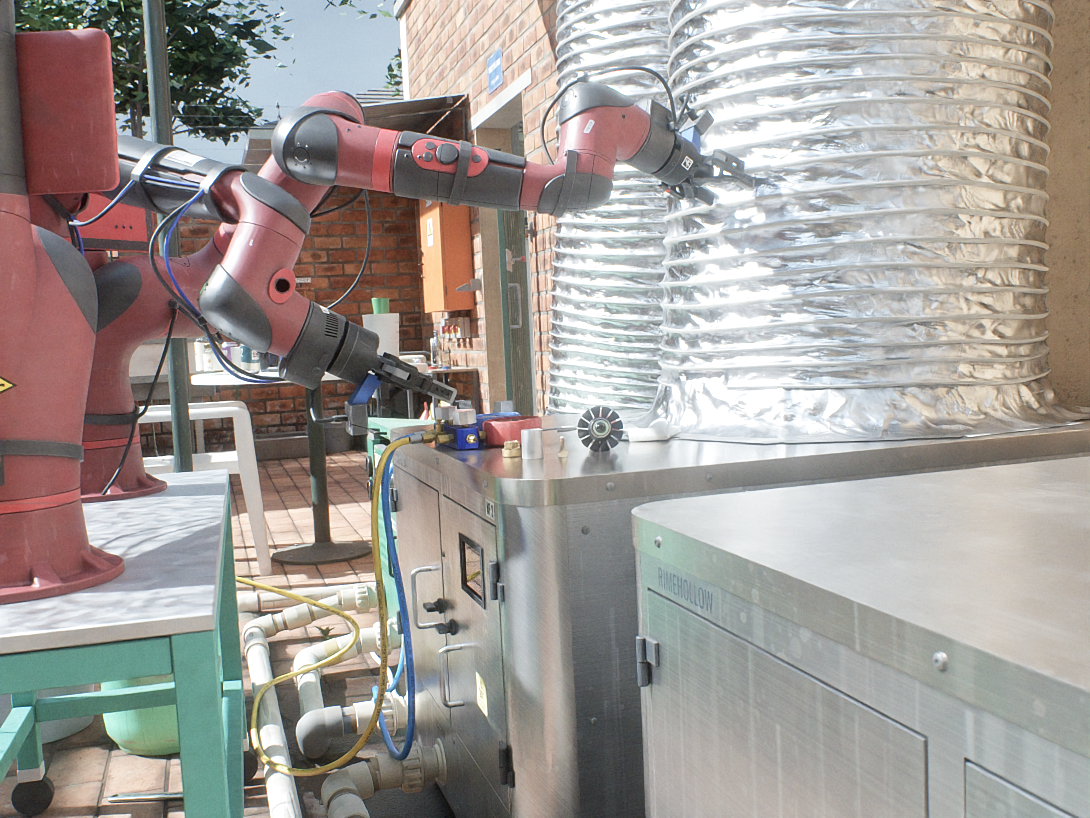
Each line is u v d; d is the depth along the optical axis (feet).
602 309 9.004
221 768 3.075
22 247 3.451
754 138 5.690
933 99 5.348
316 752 6.847
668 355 6.403
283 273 4.415
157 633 3.005
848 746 2.342
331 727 6.771
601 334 9.034
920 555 2.668
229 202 4.517
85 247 5.528
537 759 4.493
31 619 3.054
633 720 4.552
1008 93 5.519
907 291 5.408
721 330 5.862
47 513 3.434
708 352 5.952
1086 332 6.950
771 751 2.678
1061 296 7.133
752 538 2.981
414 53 26.565
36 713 6.263
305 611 9.765
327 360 4.541
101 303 5.309
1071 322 7.066
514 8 18.358
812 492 3.723
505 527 4.497
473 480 4.912
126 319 5.390
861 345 5.453
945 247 5.425
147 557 3.895
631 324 8.889
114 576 3.556
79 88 3.500
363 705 6.894
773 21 5.541
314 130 4.905
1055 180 7.112
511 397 15.073
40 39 3.494
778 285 5.629
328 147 4.896
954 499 3.449
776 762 2.657
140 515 4.895
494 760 4.907
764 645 2.683
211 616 3.044
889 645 2.168
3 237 3.395
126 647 2.990
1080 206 6.925
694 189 5.763
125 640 3.004
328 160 4.913
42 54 3.494
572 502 4.404
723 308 5.861
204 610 3.071
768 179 5.639
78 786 6.708
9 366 3.385
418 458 6.168
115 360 5.459
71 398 3.521
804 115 5.515
